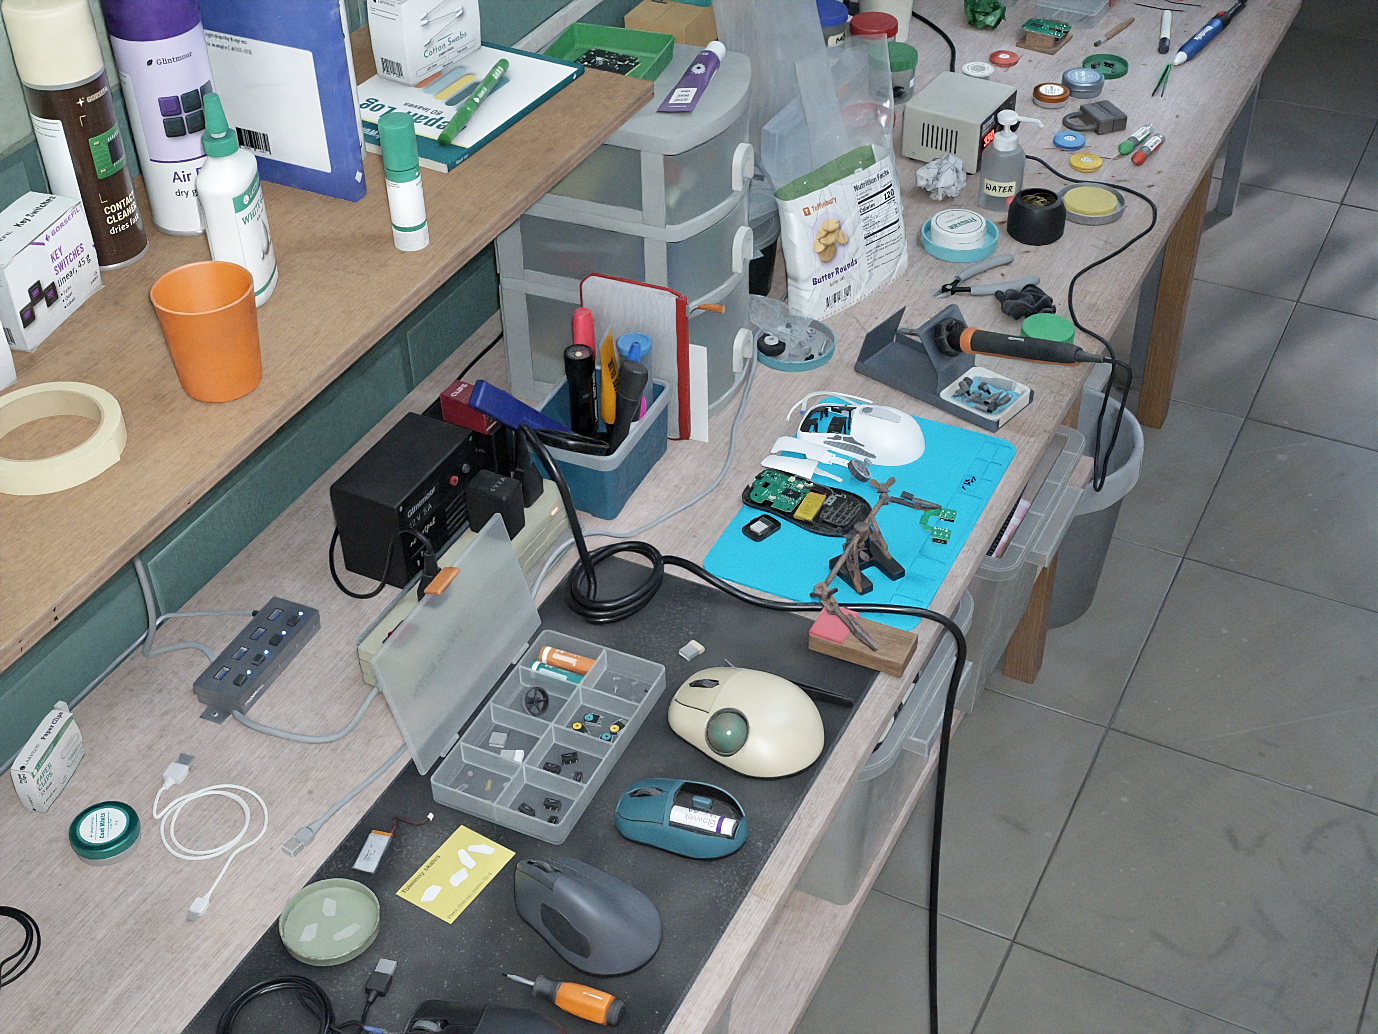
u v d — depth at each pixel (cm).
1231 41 242.0
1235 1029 208.2
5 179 128.1
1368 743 242.8
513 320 174.8
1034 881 225.7
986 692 252.0
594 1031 122.0
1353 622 261.5
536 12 188.0
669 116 158.2
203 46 125.7
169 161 128.3
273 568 161.0
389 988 125.1
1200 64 236.7
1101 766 240.7
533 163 139.8
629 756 141.7
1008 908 222.5
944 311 177.6
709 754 140.7
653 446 169.2
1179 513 281.9
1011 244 202.0
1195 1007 210.7
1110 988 213.0
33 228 119.7
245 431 113.0
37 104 120.7
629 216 161.8
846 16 237.7
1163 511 282.3
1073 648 258.5
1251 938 218.2
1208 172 268.7
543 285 170.6
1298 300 329.3
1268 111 387.8
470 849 134.5
